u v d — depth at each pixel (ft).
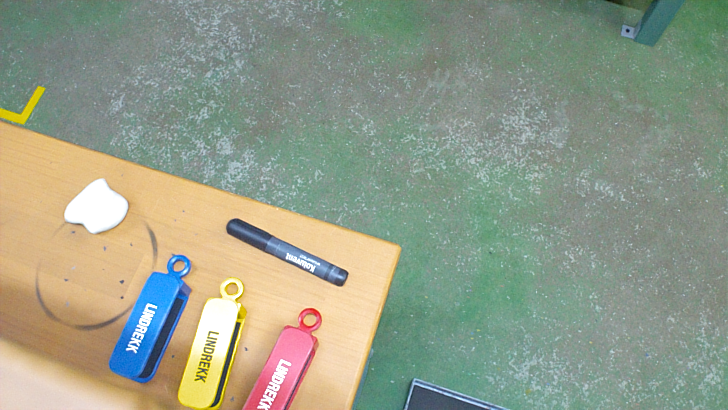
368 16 5.869
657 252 5.024
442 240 5.007
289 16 5.841
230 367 1.850
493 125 5.443
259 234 1.974
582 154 5.356
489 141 5.379
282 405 1.706
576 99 5.575
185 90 5.487
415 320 4.744
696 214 5.167
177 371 1.856
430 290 4.841
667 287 4.910
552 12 5.956
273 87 5.528
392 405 4.497
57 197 2.063
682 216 5.156
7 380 0.208
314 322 1.926
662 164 5.343
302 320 1.852
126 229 2.026
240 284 1.888
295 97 5.494
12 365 0.210
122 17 5.783
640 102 5.585
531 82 5.632
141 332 1.771
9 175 2.089
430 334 4.706
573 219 5.115
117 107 5.399
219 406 1.809
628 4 6.032
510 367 4.629
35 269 1.963
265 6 5.878
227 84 5.525
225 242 2.019
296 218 2.060
